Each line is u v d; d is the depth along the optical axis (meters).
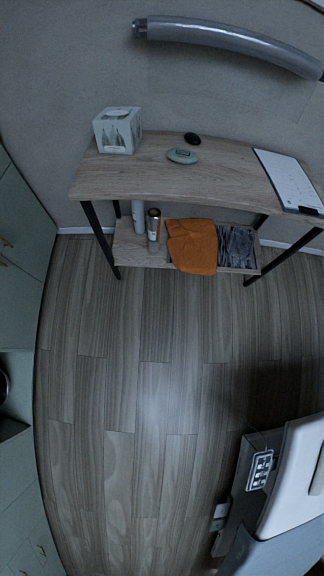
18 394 0.901
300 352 1.086
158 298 1.192
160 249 1.020
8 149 0.587
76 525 0.686
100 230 0.703
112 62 0.316
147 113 0.513
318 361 1.061
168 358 1.094
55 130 0.552
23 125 0.493
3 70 0.238
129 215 1.082
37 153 0.648
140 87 0.412
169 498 0.812
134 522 0.732
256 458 0.450
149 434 0.962
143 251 1.016
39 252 1.024
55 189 0.892
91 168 0.511
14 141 0.556
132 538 0.665
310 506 0.274
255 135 0.536
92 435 0.952
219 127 0.539
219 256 1.009
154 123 0.554
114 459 0.907
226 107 0.452
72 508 0.750
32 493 0.626
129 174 0.500
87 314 1.162
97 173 0.503
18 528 0.347
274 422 0.957
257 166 0.528
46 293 1.197
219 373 1.066
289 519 0.267
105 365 1.079
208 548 0.593
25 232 0.863
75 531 0.658
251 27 0.145
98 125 0.428
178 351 1.105
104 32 0.208
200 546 0.611
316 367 1.049
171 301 1.187
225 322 1.151
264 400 1.007
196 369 1.075
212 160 0.525
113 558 0.546
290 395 1.005
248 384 1.041
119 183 0.489
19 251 0.834
